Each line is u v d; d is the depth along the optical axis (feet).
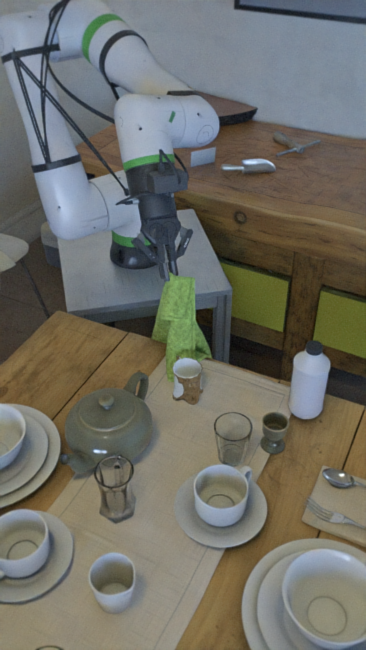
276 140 7.479
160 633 3.130
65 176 5.003
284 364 7.393
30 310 9.248
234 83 8.052
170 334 4.406
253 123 8.019
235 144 7.526
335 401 4.351
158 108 4.062
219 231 6.715
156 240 4.175
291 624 3.121
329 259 6.269
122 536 3.546
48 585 3.259
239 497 3.657
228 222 6.598
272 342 7.301
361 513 3.638
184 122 4.194
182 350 4.444
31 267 10.125
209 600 3.262
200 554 3.457
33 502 3.726
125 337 4.892
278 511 3.670
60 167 4.971
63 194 5.032
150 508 3.686
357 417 4.235
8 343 8.675
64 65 9.129
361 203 6.314
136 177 4.077
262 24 7.489
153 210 4.111
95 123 9.433
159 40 8.218
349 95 7.462
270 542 3.516
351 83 7.377
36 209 10.610
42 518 3.356
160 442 4.070
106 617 3.194
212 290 5.475
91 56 4.861
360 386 7.995
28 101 4.763
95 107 9.274
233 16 7.598
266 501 3.723
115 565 3.260
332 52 7.289
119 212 5.280
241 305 7.173
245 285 6.985
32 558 3.213
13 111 9.549
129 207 5.316
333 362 7.036
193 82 8.314
